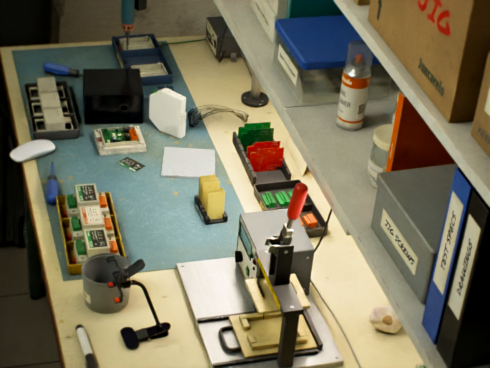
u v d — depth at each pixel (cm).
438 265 163.9
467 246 154.1
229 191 270.4
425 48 160.1
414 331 170.4
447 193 182.3
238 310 233.0
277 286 217.2
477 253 151.5
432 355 166.2
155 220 258.5
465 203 153.6
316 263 250.2
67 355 220.1
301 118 219.7
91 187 256.6
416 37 162.7
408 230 177.1
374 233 190.3
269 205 265.5
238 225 259.4
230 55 324.8
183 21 449.1
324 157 208.7
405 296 177.1
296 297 214.9
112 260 214.6
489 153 148.5
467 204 153.4
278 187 271.5
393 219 182.1
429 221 175.5
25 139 282.7
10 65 313.2
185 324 230.3
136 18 442.7
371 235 189.8
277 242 215.0
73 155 278.1
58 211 253.6
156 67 315.5
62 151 279.1
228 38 321.4
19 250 388.9
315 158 208.2
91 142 283.5
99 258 234.1
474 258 152.5
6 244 391.1
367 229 191.1
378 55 173.2
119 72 296.2
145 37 327.0
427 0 157.8
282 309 211.7
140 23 444.4
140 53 321.5
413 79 165.2
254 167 276.7
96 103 287.0
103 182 269.5
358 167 206.8
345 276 247.2
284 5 239.8
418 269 175.1
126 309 232.7
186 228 256.9
